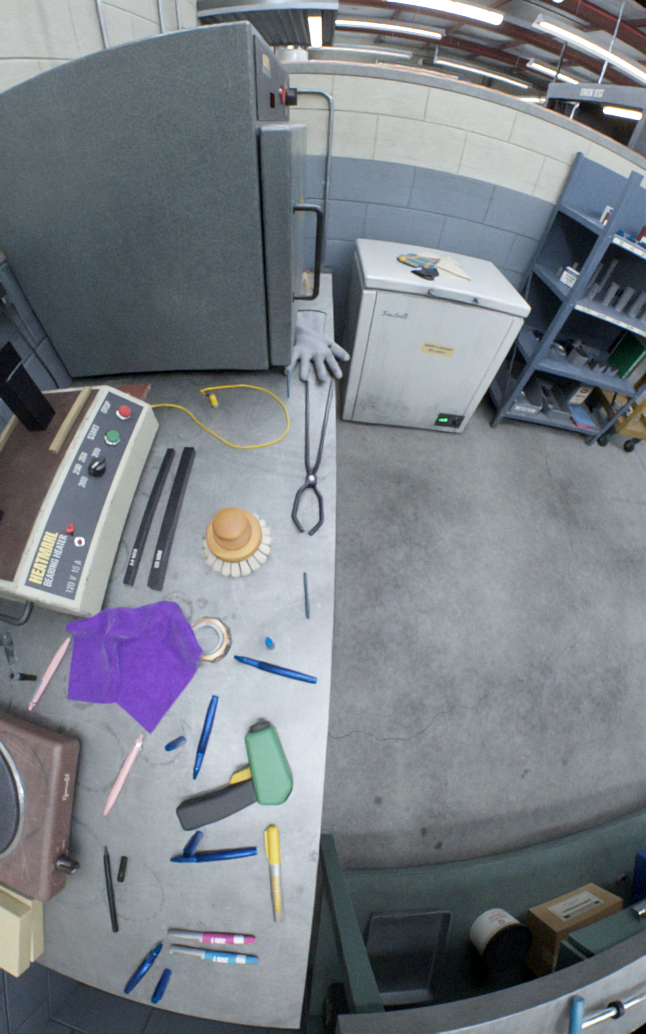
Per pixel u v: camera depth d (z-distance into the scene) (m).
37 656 0.430
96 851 0.299
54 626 0.455
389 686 1.182
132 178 0.334
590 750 0.965
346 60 5.100
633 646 1.161
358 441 1.752
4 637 0.437
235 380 0.711
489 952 0.438
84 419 0.498
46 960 0.193
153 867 0.296
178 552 0.518
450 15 2.081
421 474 1.651
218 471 0.592
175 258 0.459
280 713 0.407
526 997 0.155
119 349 0.632
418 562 1.426
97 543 0.450
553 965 0.347
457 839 0.870
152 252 0.446
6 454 0.465
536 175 0.875
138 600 0.480
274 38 1.040
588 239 1.024
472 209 1.106
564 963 0.213
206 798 0.329
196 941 0.244
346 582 1.389
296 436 0.629
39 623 0.456
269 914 0.270
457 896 0.618
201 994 0.198
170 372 0.734
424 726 1.099
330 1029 0.335
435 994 0.413
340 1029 0.170
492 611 1.306
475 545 1.459
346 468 1.667
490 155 0.867
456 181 1.010
